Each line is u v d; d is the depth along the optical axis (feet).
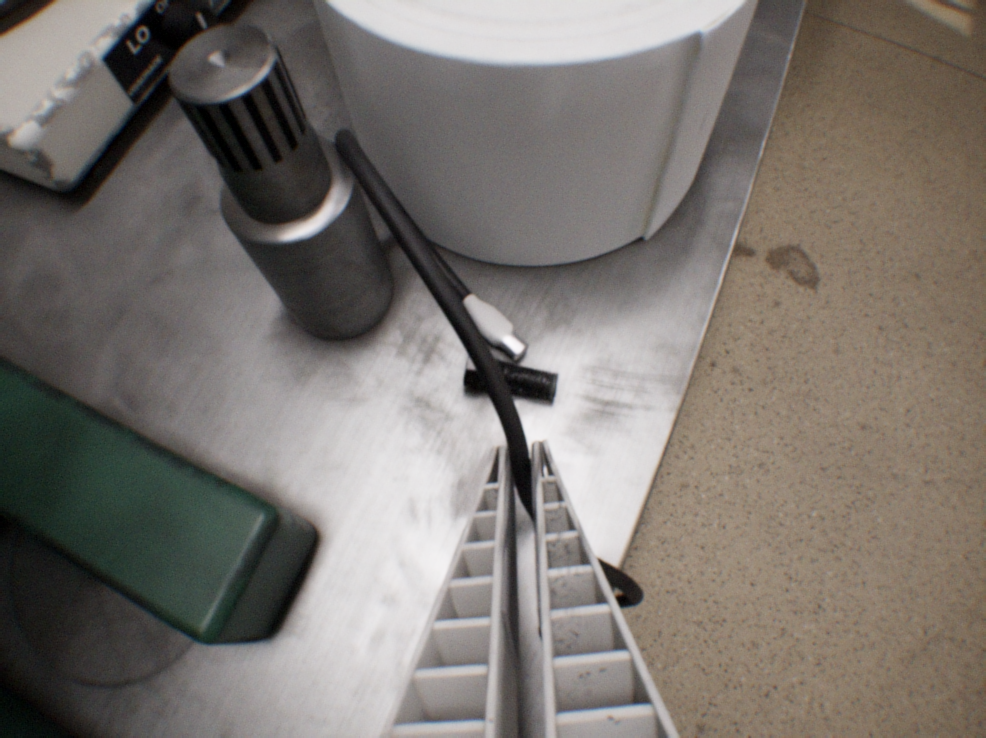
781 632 3.301
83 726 0.651
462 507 0.730
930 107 4.615
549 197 0.699
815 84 4.731
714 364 3.904
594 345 0.796
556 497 0.553
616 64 0.532
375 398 0.785
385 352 0.807
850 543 3.452
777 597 3.372
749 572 3.433
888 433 3.676
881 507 3.515
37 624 0.697
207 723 0.651
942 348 3.859
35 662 0.680
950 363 3.817
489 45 0.529
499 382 0.554
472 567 0.487
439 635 0.410
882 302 4.002
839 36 4.932
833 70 4.785
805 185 4.372
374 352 0.808
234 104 0.471
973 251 4.114
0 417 0.640
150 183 0.934
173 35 0.920
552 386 0.746
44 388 0.653
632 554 3.510
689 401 3.824
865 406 3.748
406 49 0.544
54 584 0.714
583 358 0.791
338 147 0.592
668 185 0.746
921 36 4.922
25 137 0.787
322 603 0.697
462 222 0.773
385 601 0.695
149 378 0.811
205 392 0.799
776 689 3.192
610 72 0.539
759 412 3.774
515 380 0.750
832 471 3.613
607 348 0.794
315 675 0.668
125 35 0.862
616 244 0.829
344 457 0.759
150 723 0.652
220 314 0.841
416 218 0.828
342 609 0.693
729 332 3.978
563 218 0.739
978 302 3.966
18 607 0.705
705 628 3.338
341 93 0.978
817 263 4.132
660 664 3.283
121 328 0.841
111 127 0.910
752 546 3.485
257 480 0.753
